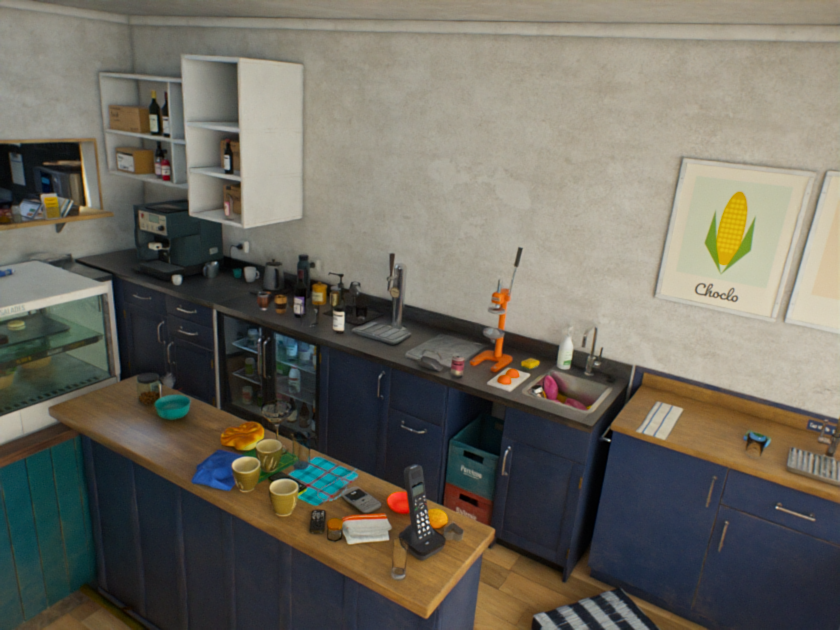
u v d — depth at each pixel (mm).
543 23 3183
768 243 2928
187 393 4567
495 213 3624
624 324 3392
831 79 2668
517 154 3467
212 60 3826
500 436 3766
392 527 1956
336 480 2152
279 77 3918
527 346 3710
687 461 2844
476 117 3538
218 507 2245
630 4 2430
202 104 4064
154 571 2598
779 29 2685
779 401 3086
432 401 3416
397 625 1907
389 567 1793
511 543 3375
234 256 4858
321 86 4037
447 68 3556
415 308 4064
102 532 2750
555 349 3620
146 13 4492
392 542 1892
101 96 4721
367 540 1869
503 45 3358
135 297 4605
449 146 3670
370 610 1954
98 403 2546
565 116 3280
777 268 2935
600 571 3225
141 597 2699
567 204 3391
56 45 4412
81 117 4669
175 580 2527
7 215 4416
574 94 3229
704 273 3105
